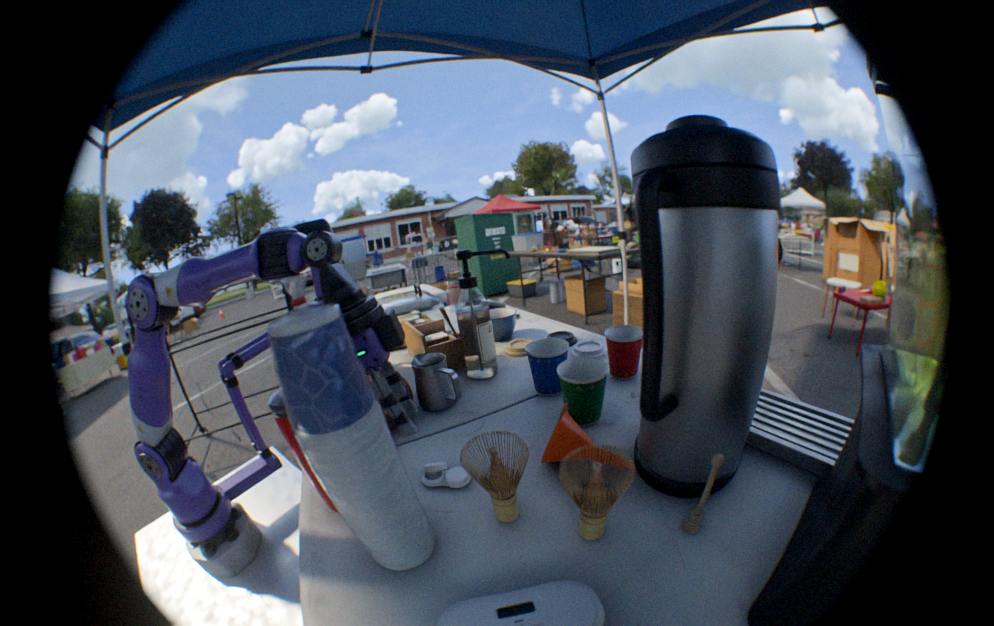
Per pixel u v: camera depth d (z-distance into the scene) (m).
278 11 0.606
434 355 0.596
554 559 0.235
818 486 0.173
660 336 0.216
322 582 0.198
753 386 0.220
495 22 1.146
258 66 0.776
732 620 0.108
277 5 0.573
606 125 1.708
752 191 0.168
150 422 0.184
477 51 1.232
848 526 0.061
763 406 0.344
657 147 0.206
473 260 5.051
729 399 0.224
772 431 0.288
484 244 4.854
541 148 38.537
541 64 1.460
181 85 0.561
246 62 0.735
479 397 0.589
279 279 0.248
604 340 0.777
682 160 0.190
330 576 0.208
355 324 0.271
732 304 0.203
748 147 0.158
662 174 0.190
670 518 0.247
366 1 0.784
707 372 0.229
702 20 0.827
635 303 2.469
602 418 0.463
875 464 0.055
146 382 0.181
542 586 0.186
